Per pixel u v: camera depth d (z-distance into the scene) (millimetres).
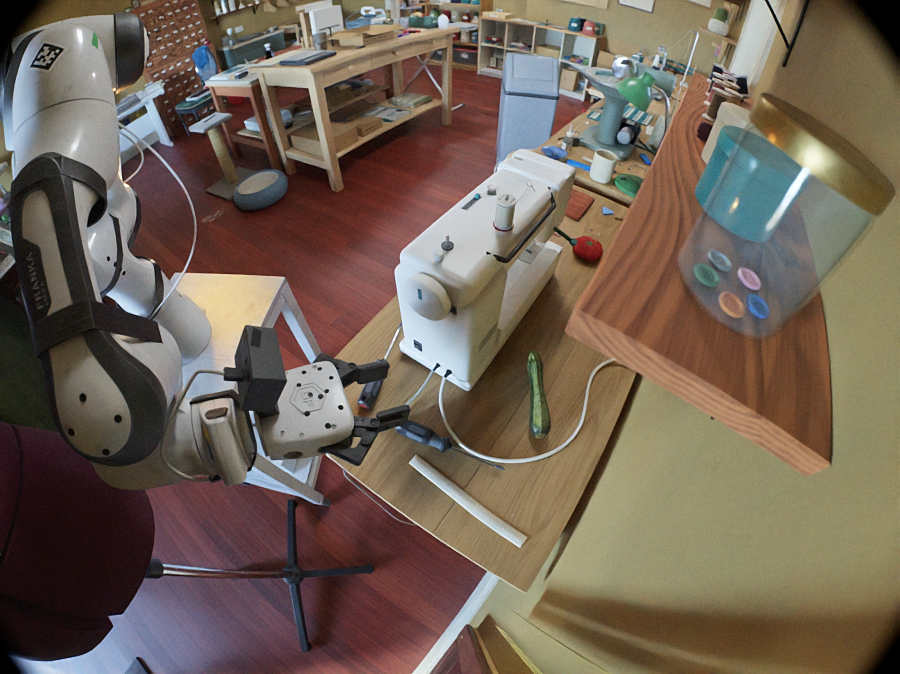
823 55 218
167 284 591
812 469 127
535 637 376
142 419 208
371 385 672
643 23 2690
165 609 949
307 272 1902
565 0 2924
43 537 190
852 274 150
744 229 205
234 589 1041
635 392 724
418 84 3699
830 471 118
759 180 175
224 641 922
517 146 2284
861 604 59
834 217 187
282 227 2136
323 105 1817
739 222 204
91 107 177
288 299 855
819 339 162
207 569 606
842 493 102
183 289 810
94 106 180
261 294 792
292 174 2509
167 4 2279
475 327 532
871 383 109
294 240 2058
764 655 89
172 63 2795
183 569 526
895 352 96
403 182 2386
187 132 3249
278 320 1721
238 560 1104
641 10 2574
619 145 1258
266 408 303
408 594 1080
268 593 1048
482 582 1047
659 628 181
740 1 1198
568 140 1202
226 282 818
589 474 605
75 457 275
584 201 1045
